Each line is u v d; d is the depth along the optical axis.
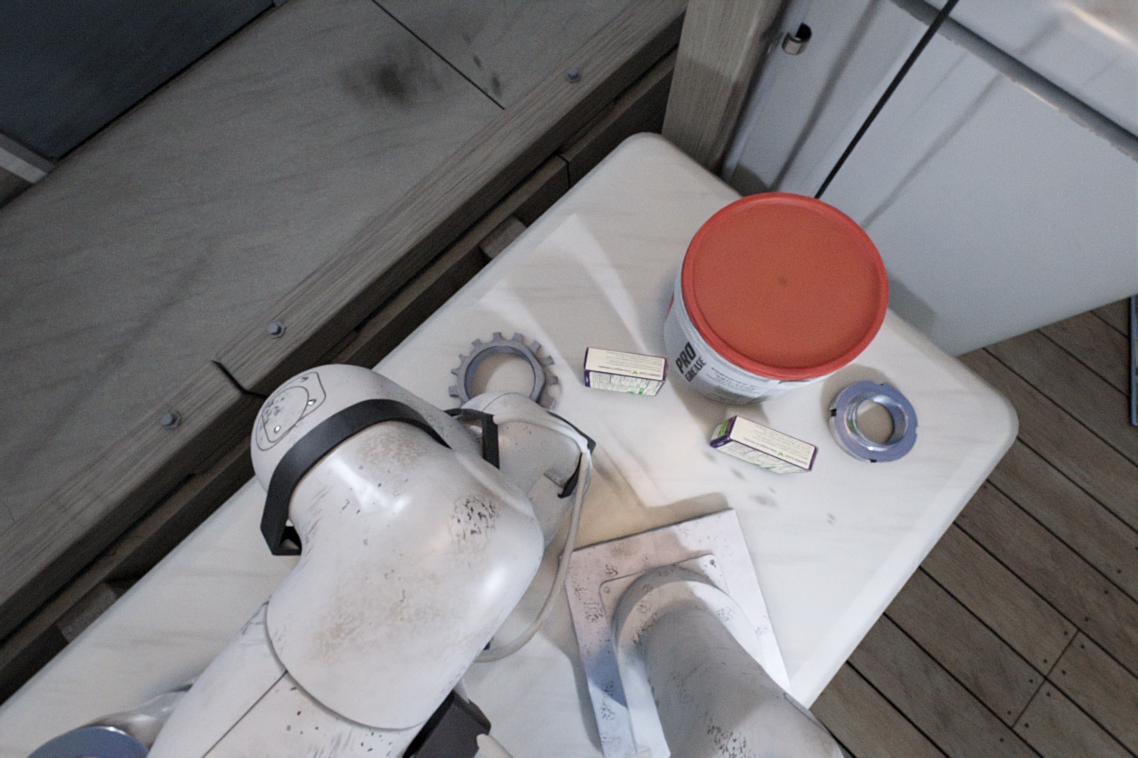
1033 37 0.390
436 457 0.174
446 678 0.161
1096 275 0.488
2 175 1.261
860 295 0.400
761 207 0.422
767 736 0.204
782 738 0.202
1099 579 1.055
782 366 0.386
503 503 0.171
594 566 0.470
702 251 0.413
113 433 1.156
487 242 1.273
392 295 1.231
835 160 0.610
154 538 1.122
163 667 0.472
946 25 0.434
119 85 1.311
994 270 0.564
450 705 0.175
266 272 1.250
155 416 1.012
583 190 0.595
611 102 1.312
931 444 0.506
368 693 0.145
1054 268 0.513
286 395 0.203
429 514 0.155
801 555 0.482
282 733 0.139
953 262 0.596
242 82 1.390
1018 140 0.450
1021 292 0.560
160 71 1.355
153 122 1.362
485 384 0.533
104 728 0.342
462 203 1.129
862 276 0.404
